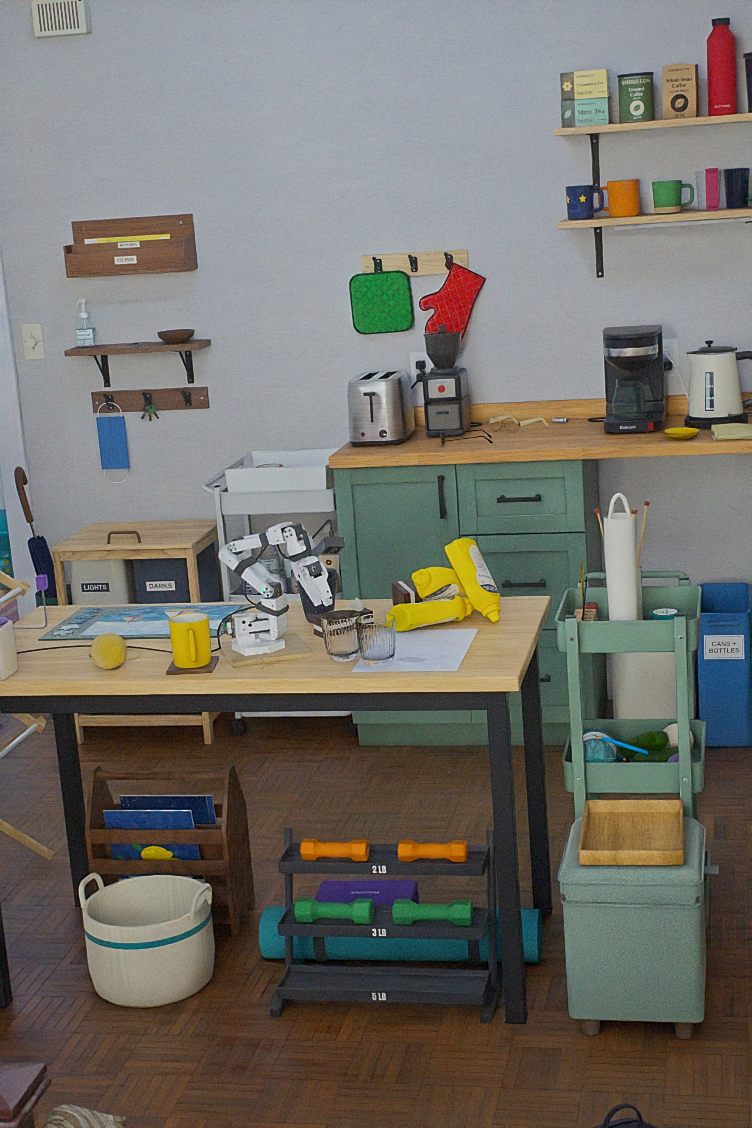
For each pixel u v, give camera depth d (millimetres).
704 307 5204
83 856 4220
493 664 3420
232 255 5450
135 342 5506
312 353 5473
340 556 5069
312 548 3544
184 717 5379
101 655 3549
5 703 3601
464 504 4959
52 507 5768
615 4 5055
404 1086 3330
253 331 5494
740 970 3691
